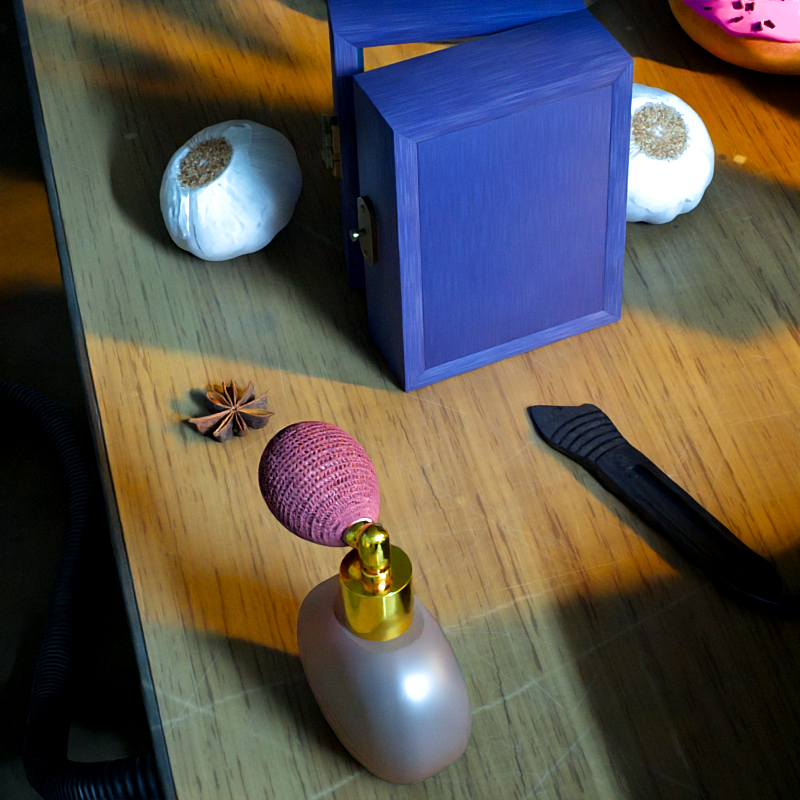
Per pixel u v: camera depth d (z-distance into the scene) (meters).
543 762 0.643
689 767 0.640
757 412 0.746
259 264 0.811
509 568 0.699
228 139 0.793
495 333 0.756
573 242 0.742
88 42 0.920
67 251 0.822
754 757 0.641
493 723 0.654
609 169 0.725
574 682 0.665
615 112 0.708
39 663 1.569
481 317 0.748
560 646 0.675
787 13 0.861
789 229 0.815
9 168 2.039
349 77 0.728
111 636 1.623
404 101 0.683
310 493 0.591
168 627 0.686
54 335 1.868
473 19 0.716
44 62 0.911
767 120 0.864
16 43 2.189
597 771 0.640
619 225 0.746
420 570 0.700
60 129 0.876
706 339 0.773
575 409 0.746
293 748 0.650
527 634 0.679
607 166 0.724
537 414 0.747
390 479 0.729
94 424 0.754
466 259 0.725
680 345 0.771
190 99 0.887
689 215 0.823
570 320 0.769
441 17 0.717
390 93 0.687
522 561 0.701
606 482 0.720
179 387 0.765
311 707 0.661
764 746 0.644
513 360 0.769
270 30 0.921
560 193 0.723
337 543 0.595
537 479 0.727
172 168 0.802
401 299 0.725
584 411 0.745
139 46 0.916
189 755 0.650
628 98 0.706
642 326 0.779
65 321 1.880
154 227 0.829
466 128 0.685
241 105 0.883
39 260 1.940
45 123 0.880
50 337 1.866
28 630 1.630
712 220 0.820
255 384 0.765
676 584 0.691
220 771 0.645
